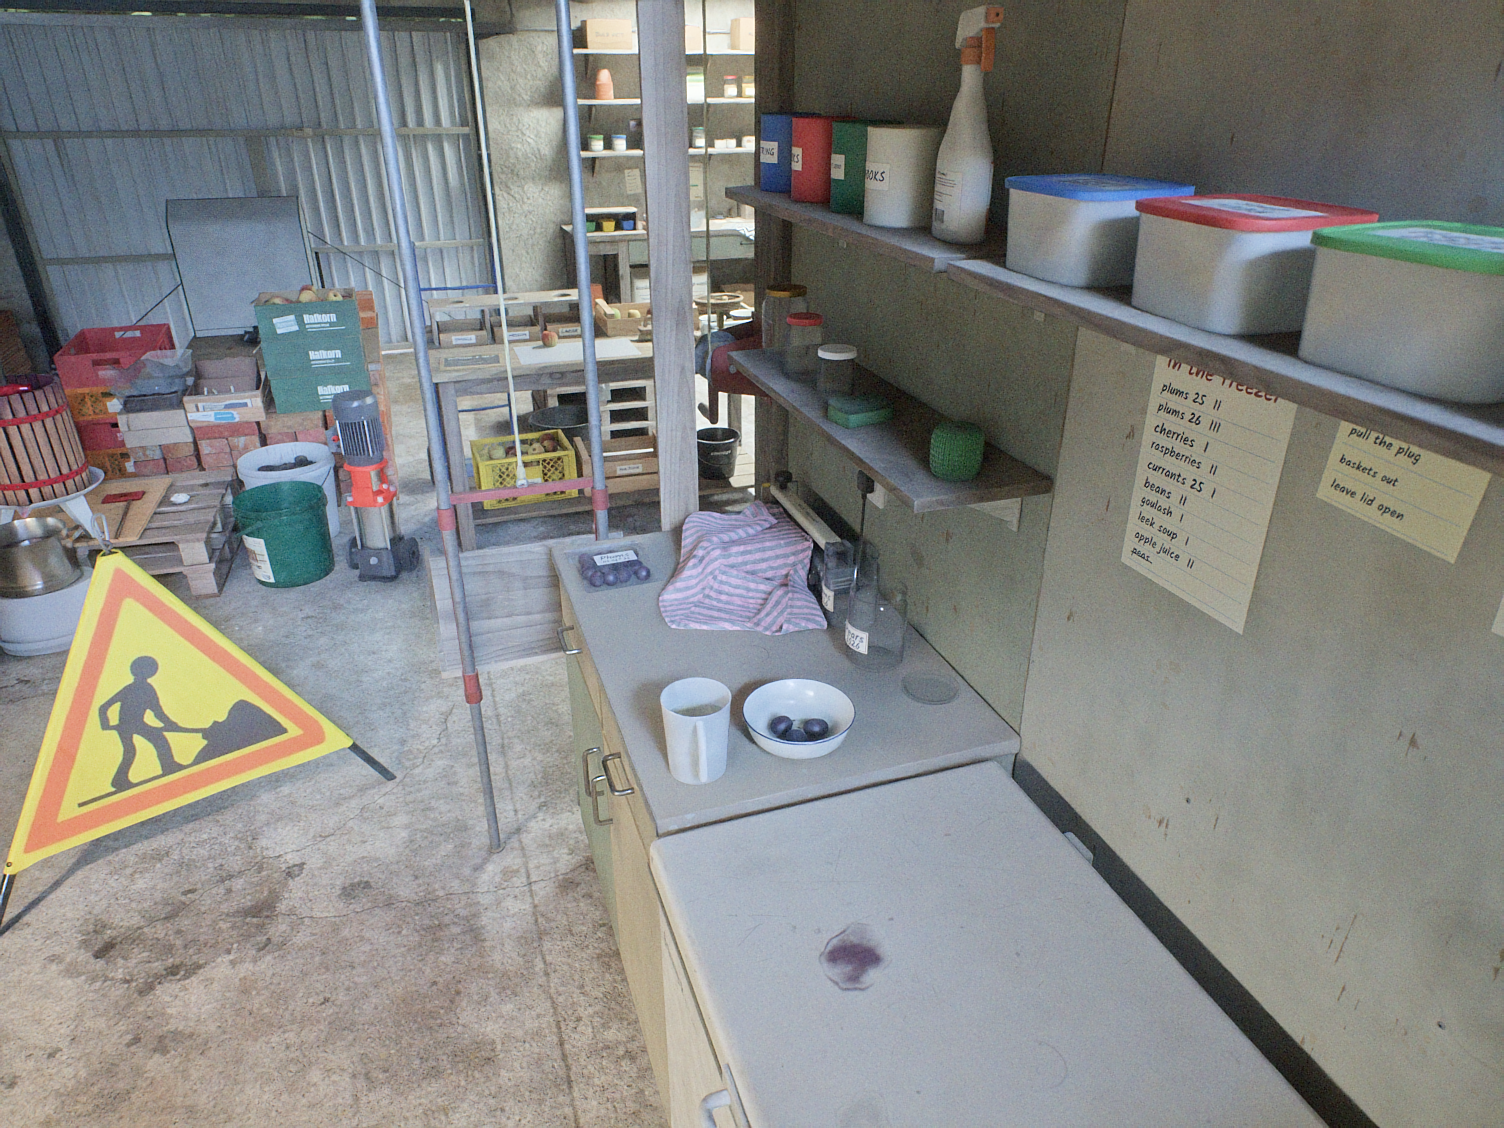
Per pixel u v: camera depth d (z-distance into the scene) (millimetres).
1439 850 939
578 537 2338
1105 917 1268
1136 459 1253
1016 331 1458
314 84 6321
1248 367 783
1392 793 977
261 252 5110
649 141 1945
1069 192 1009
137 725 2485
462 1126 1927
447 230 6948
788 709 1644
